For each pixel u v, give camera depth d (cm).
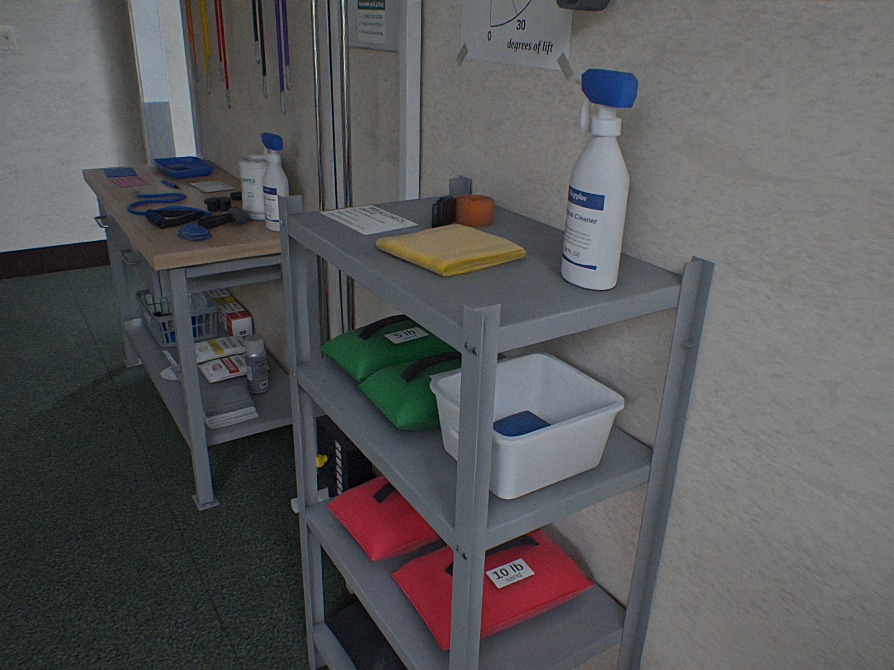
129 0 358.9
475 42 129.4
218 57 257.3
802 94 81.1
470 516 86.4
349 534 138.4
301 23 191.6
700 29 90.4
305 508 145.2
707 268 94.9
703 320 97.2
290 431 257.1
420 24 141.0
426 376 114.3
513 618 115.2
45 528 206.4
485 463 86.5
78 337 323.8
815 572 91.7
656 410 109.6
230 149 266.6
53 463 235.4
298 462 141.3
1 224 378.7
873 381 80.6
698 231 96.7
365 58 165.5
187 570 192.6
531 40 116.9
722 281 95.0
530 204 125.5
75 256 402.9
